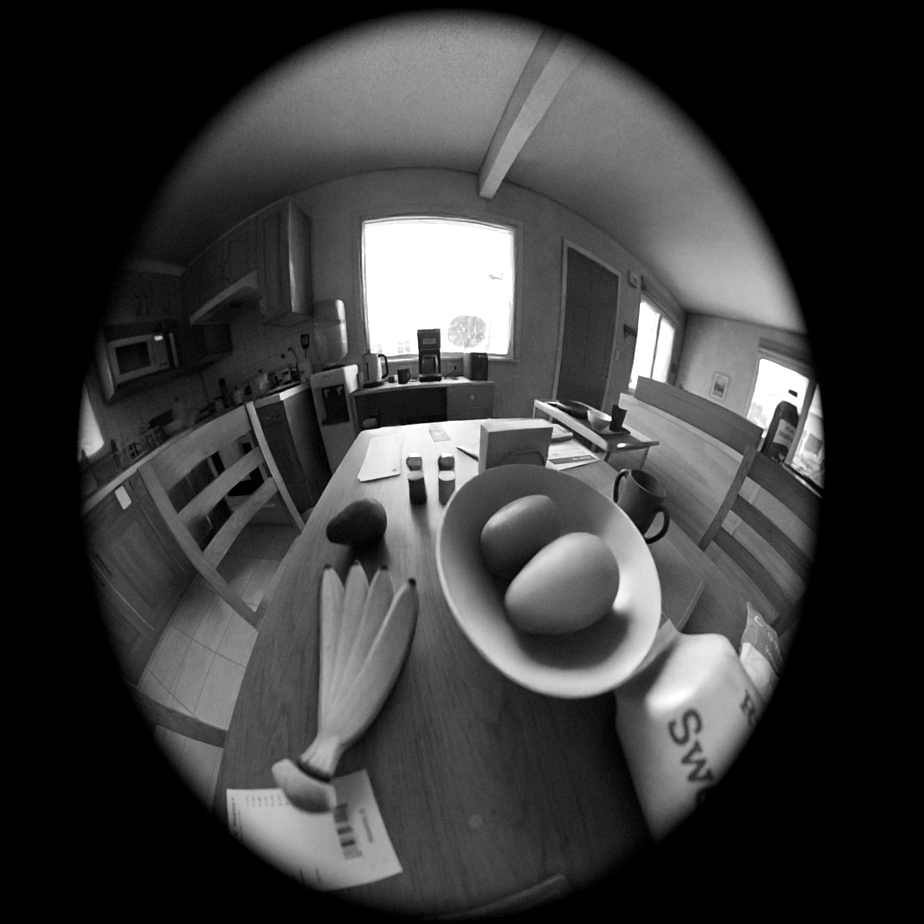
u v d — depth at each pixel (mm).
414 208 915
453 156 671
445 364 1528
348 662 116
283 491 555
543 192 886
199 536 687
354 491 386
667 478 548
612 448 523
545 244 1142
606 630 127
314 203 707
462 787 64
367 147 498
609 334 1575
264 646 124
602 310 1448
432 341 1160
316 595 196
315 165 475
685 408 435
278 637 139
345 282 1086
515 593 156
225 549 288
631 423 744
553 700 111
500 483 296
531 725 98
